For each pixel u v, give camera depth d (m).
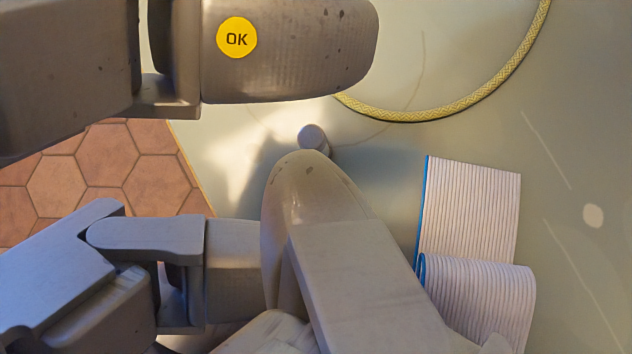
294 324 0.054
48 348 0.079
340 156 0.165
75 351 0.080
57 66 0.059
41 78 0.058
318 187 0.076
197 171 0.169
